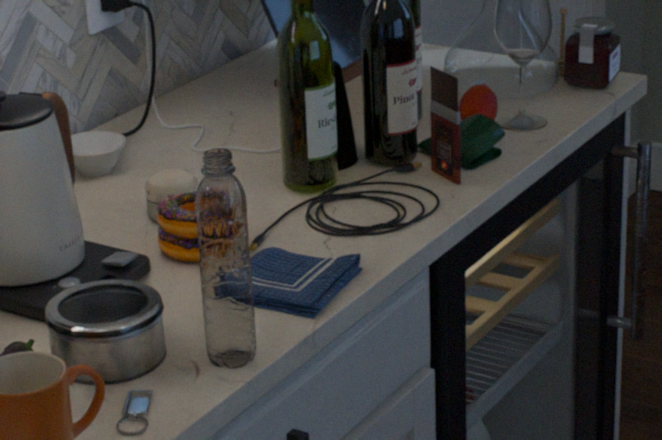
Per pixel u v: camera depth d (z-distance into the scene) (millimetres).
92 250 1921
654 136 4378
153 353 1678
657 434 3248
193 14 2539
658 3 4230
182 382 1658
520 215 2229
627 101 2448
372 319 1921
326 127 2079
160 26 2471
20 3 2195
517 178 2148
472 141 2171
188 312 1807
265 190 2131
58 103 1918
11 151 1783
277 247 1960
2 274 1826
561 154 2263
